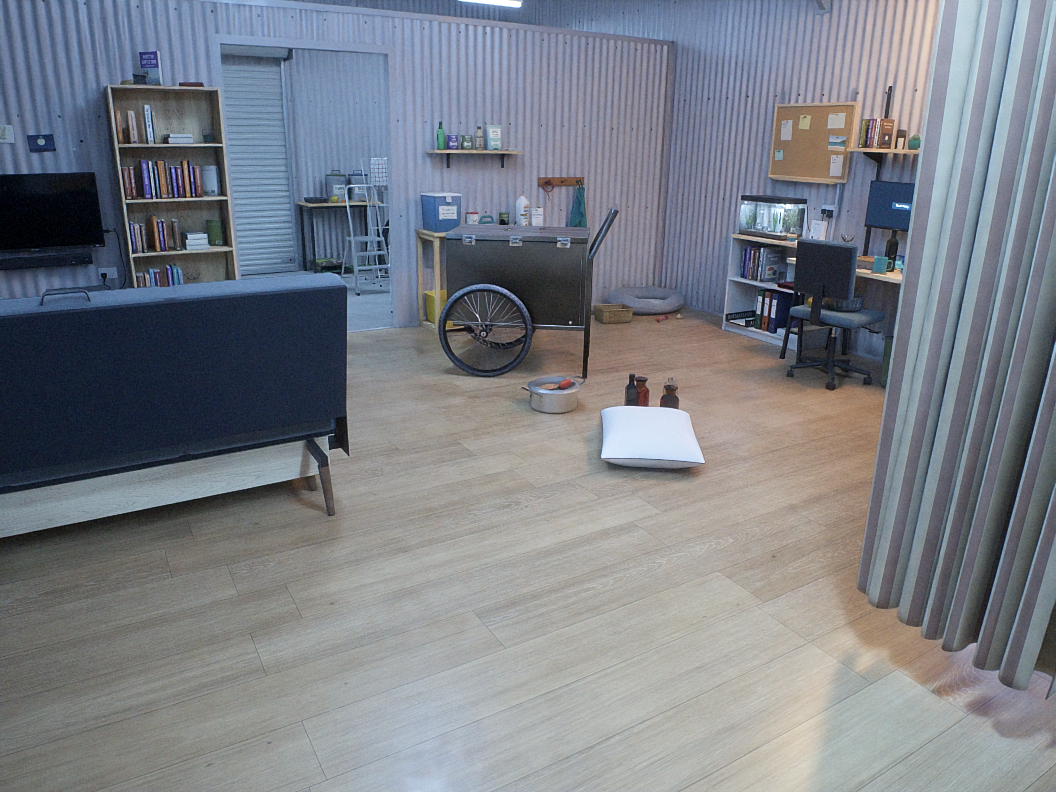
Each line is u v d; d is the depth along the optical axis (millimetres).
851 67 5251
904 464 2057
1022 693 2090
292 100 8163
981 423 1852
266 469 3076
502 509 3142
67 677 2090
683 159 6880
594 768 1834
